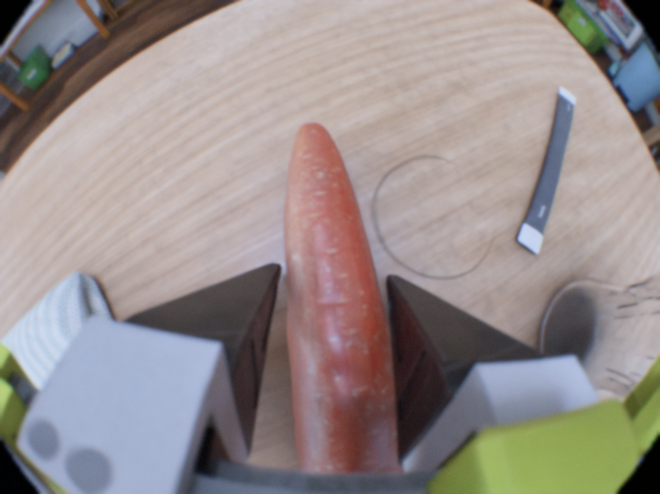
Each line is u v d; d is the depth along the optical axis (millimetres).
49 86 1265
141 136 134
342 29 142
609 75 1115
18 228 130
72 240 127
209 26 146
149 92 139
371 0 146
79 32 1207
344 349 80
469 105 132
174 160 131
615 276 115
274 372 115
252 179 128
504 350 55
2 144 1226
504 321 115
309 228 92
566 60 139
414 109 132
